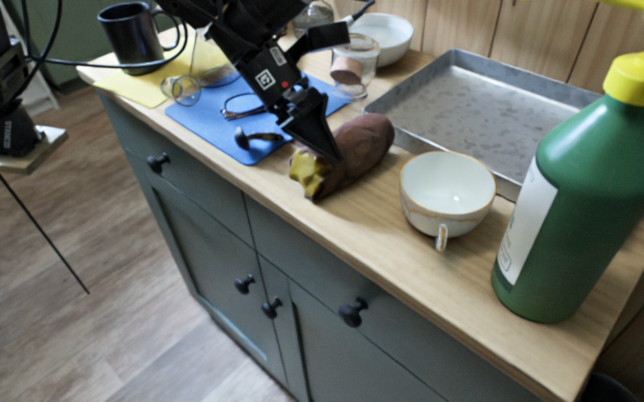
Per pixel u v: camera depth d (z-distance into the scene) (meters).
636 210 0.301
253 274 0.797
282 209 0.534
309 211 0.525
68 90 2.399
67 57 2.281
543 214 0.332
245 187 0.575
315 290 0.636
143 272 1.533
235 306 1.060
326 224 0.509
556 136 0.317
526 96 0.670
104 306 1.443
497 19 0.704
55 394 1.245
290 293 0.717
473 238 0.484
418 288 0.442
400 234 0.493
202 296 1.261
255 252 0.725
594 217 0.307
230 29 0.457
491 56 0.744
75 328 1.390
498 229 0.491
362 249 0.481
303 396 1.051
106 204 1.783
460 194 0.517
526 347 0.393
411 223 0.481
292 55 0.512
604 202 0.296
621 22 0.590
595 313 0.413
